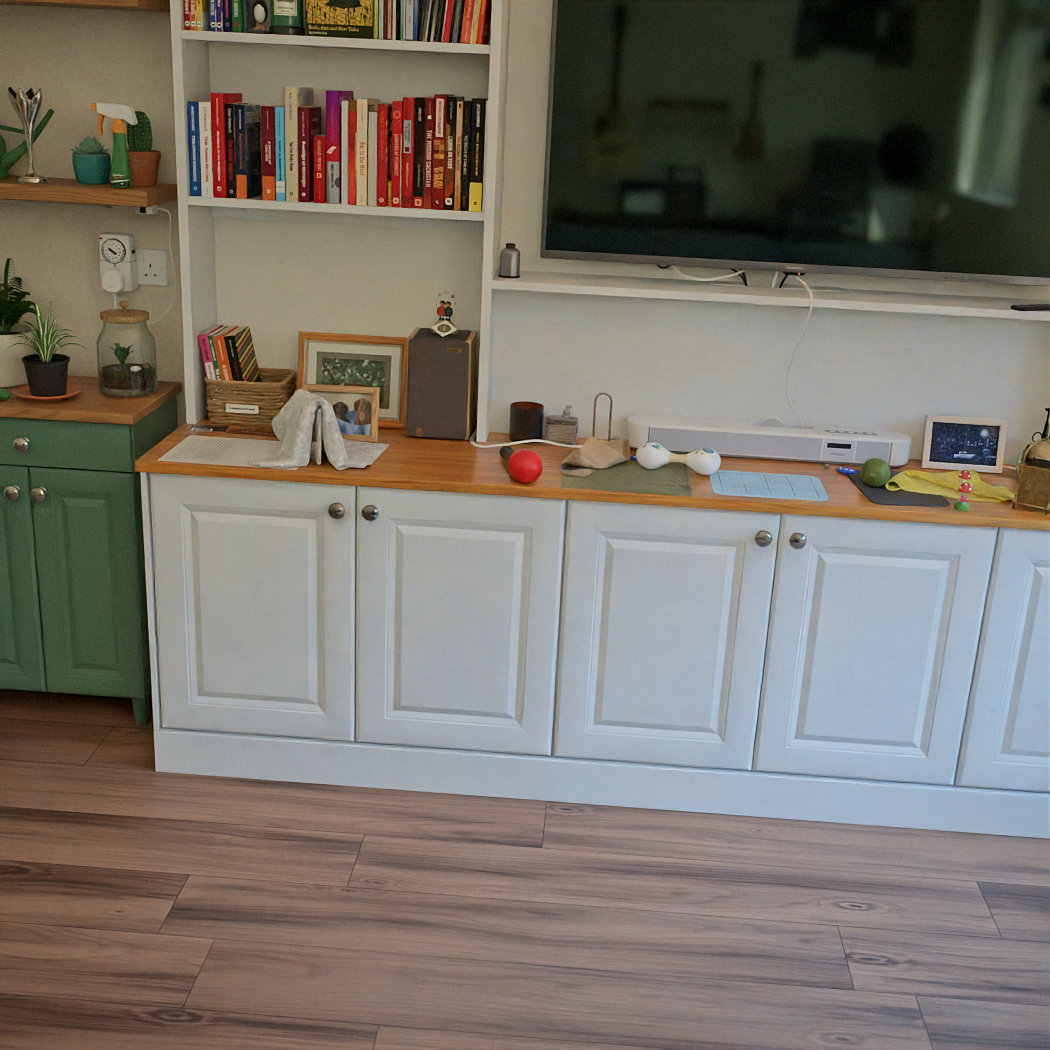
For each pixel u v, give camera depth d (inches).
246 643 112.03
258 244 120.64
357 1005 88.60
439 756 114.19
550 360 118.42
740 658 109.49
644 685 110.89
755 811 113.93
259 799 112.98
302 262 120.92
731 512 105.48
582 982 91.98
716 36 108.27
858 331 115.79
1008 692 109.14
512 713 112.80
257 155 114.84
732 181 111.91
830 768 112.25
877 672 109.13
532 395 119.57
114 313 116.31
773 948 96.67
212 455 109.30
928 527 104.77
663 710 111.53
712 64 108.99
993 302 114.64
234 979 90.53
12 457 114.87
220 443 112.90
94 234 121.39
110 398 117.25
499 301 116.99
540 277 116.03
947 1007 91.29
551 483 106.32
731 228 113.18
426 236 119.42
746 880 104.85
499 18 105.88
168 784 114.62
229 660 112.66
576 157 112.10
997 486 110.53
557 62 109.72
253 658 112.45
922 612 107.16
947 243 112.42
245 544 109.09
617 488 105.75
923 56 107.74
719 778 113.12
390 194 112.26
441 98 108.67
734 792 113.46
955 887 105.31
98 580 118.20
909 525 104.82
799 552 106.15
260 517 108.51
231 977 90.71
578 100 110.59
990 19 106.51
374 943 95.01
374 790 115.31
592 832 110.51
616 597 108.47
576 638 109.87
